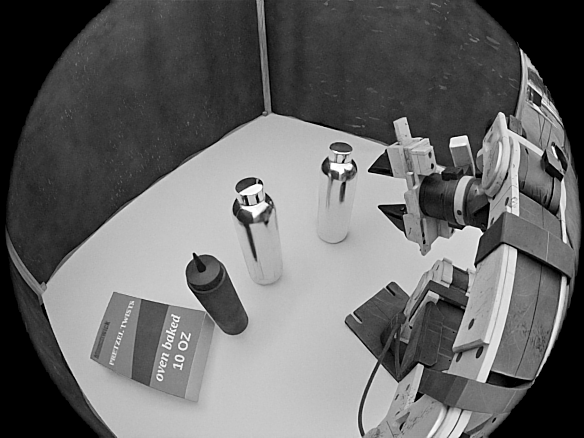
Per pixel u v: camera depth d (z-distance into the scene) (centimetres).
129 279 48.9
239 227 36.9
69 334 37.6
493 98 49.8
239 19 67.9
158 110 62.6
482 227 22.8
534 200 12.4
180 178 73.4
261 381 35.8
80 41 28.9
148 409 30.5
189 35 57.0
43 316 37.0
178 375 31.2
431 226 31.7
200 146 83.1
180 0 46.5
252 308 45.0
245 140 87.1
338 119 88.5
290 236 56.4
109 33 36.4
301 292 47.0
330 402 33.1
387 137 81.9
